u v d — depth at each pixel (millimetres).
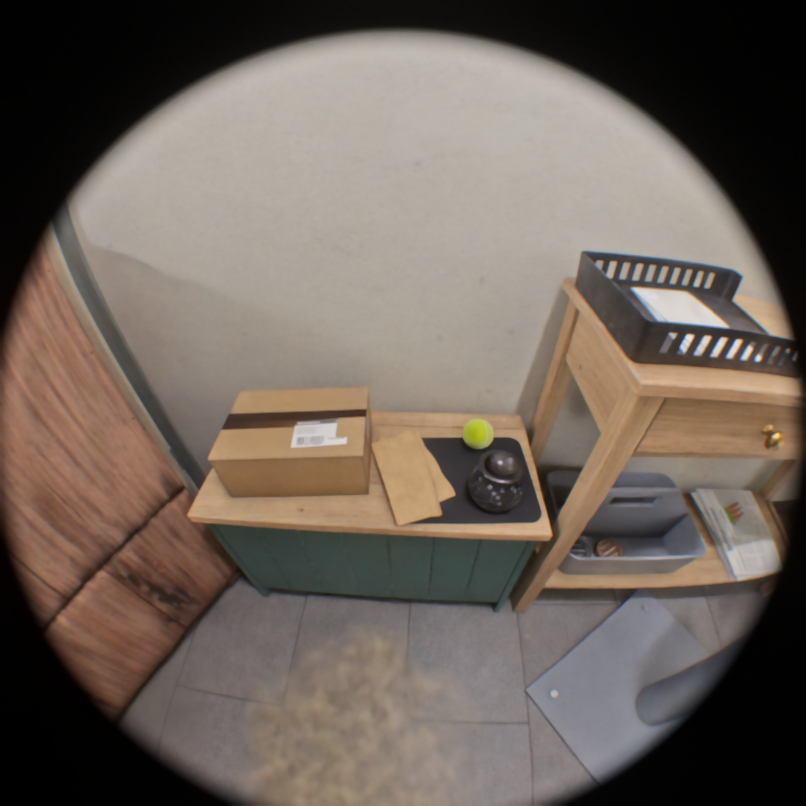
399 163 524
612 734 705
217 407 930
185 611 849
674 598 941
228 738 740
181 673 844
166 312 736
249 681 839
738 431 440
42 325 418
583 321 596
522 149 495
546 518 647
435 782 678
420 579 831
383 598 995
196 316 740
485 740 737
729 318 500
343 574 843
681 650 824
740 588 930
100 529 592
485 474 605
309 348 782
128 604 686
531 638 900
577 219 558
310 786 672
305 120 485
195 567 841
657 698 667
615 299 441
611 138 464
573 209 548
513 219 570
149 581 723
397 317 715
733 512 913
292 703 804
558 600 969
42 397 449
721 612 889
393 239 610
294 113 478
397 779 685
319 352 787
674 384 382
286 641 913
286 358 805
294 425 673
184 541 787
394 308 702
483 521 645
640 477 924
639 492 770
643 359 405
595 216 551
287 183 553
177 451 1058
